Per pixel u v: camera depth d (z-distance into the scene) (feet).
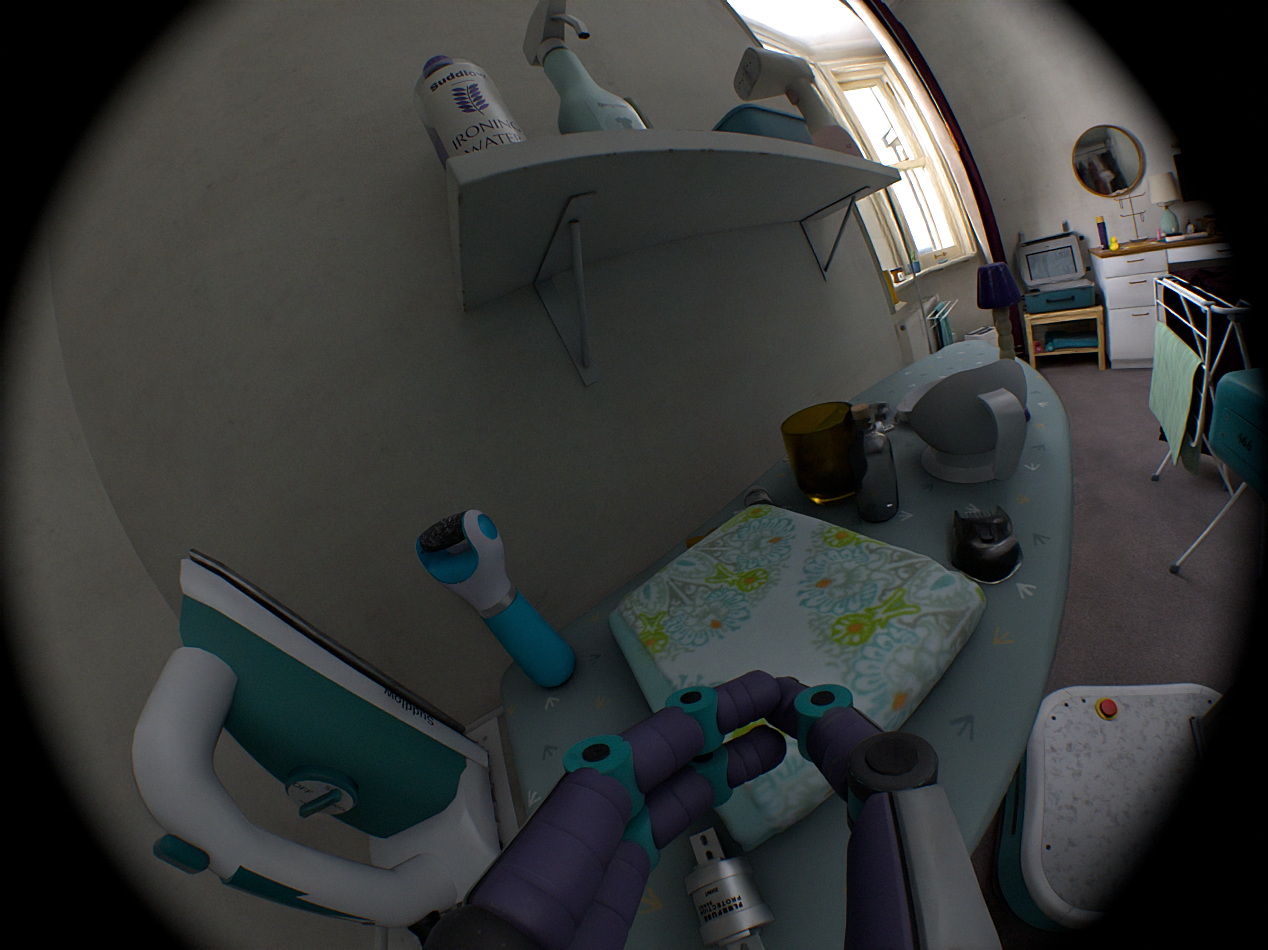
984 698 0.308
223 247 0.540
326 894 0.183
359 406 0.856
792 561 0.700
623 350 1.212
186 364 0.545
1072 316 3.164
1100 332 2.741
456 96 0.532
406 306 0.880
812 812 0.328
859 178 1.023
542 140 0.441
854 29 2.821
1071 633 1.397
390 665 0.939
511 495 1.094
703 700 0.234
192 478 0.594
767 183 0.894
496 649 1.106
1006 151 3.022
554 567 1.177
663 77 1.136
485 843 0.448
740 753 0.229
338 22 0.445
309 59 0.463
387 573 0.931
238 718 0.277
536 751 0.654
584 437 1.182
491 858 0.425
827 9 2.402
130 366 0.421
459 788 0.550
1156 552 1.033
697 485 1.403
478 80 0.541
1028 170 2.883
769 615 0.600
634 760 0.181
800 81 0.997
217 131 0.385
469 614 1.058
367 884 0.244
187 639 0.267
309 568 0.810
